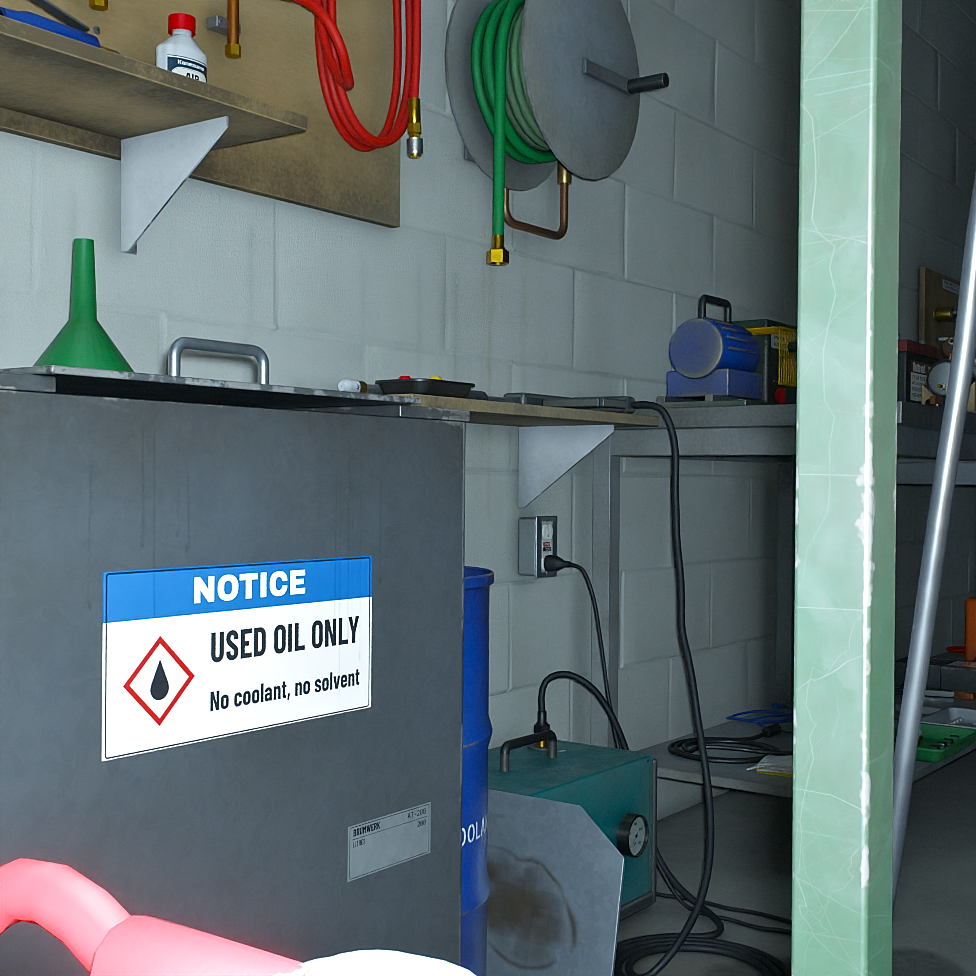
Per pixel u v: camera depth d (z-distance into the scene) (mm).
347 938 1194
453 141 2266
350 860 1195
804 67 417
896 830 506
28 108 1543
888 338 416
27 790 923
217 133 1574
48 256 1617
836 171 411
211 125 1580
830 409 412
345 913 1192
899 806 504
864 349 406
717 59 3072
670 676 2922
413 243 2182
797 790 419
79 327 1474
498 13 2189
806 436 417
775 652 3377
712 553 3081
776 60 3336
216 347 1106
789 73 3402
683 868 2524
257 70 1869
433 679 1291
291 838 1135
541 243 2489
